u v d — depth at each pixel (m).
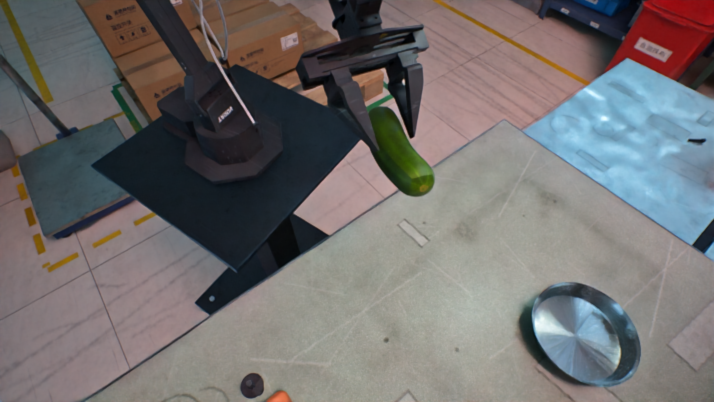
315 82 0.392
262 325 0.581
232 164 0.762
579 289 0.581
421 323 0.582
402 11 2.693
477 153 0.790
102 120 2.035
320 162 0.776
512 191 0.732
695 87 2.088
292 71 2.249
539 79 2.235
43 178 1.671
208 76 0.659
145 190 0.734
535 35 2.510
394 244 0.664
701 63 2.324
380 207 0.710
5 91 2.179
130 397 0.523
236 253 0.654
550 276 0.628
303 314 0.591
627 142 0.904
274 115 0.860
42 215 1.556
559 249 0.657
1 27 2.579
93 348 1.342
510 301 0.603
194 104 0.655
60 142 1.801
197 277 1.501
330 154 0.789
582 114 0.962
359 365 0.547
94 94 2.162
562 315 0.577
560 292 0.591
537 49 2.415
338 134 0.824
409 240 0.668
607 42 2.460
